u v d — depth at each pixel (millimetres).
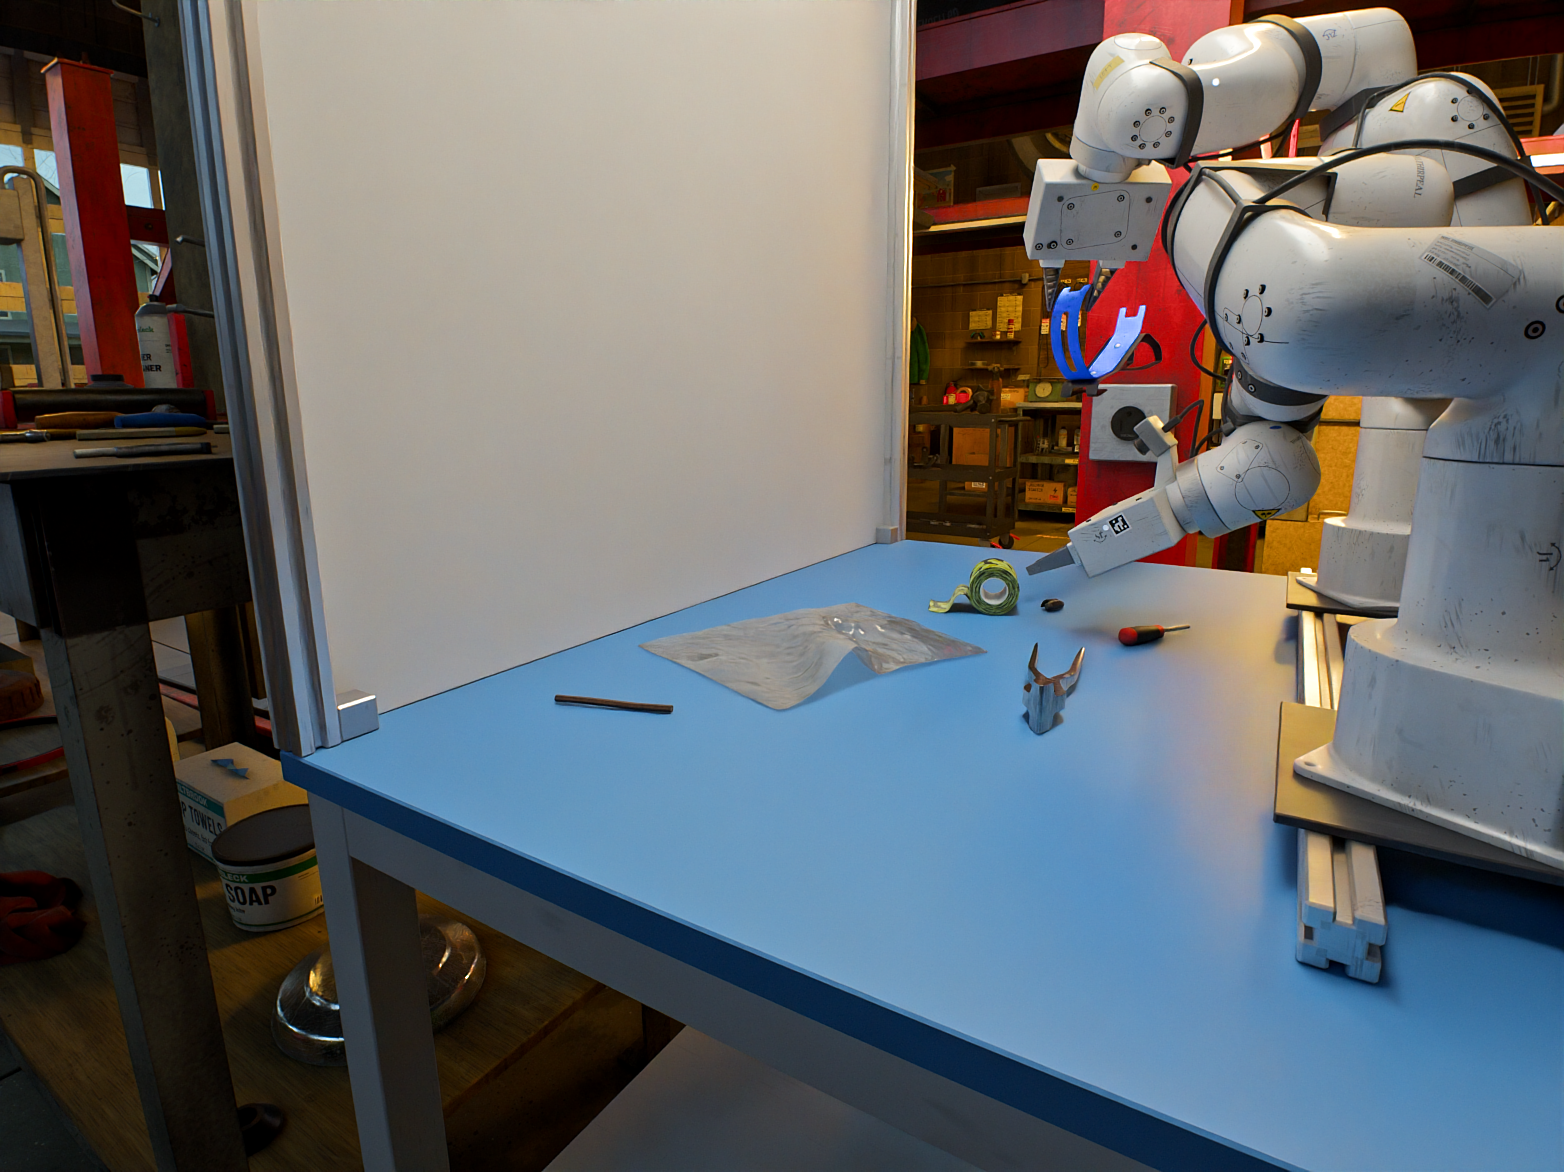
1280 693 670
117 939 602
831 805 489
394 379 612
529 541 740
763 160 985
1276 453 693
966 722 614
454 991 994
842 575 1119
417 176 609
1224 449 733
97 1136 815
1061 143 3434
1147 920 379
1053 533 5739
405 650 643
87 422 1013
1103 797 497
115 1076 893
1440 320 360
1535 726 357
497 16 652
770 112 987
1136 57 717
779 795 502
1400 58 715
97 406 1095
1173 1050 303
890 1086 347
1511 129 632
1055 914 384
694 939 379
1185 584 1062
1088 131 777
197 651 1790
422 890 516
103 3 5696
